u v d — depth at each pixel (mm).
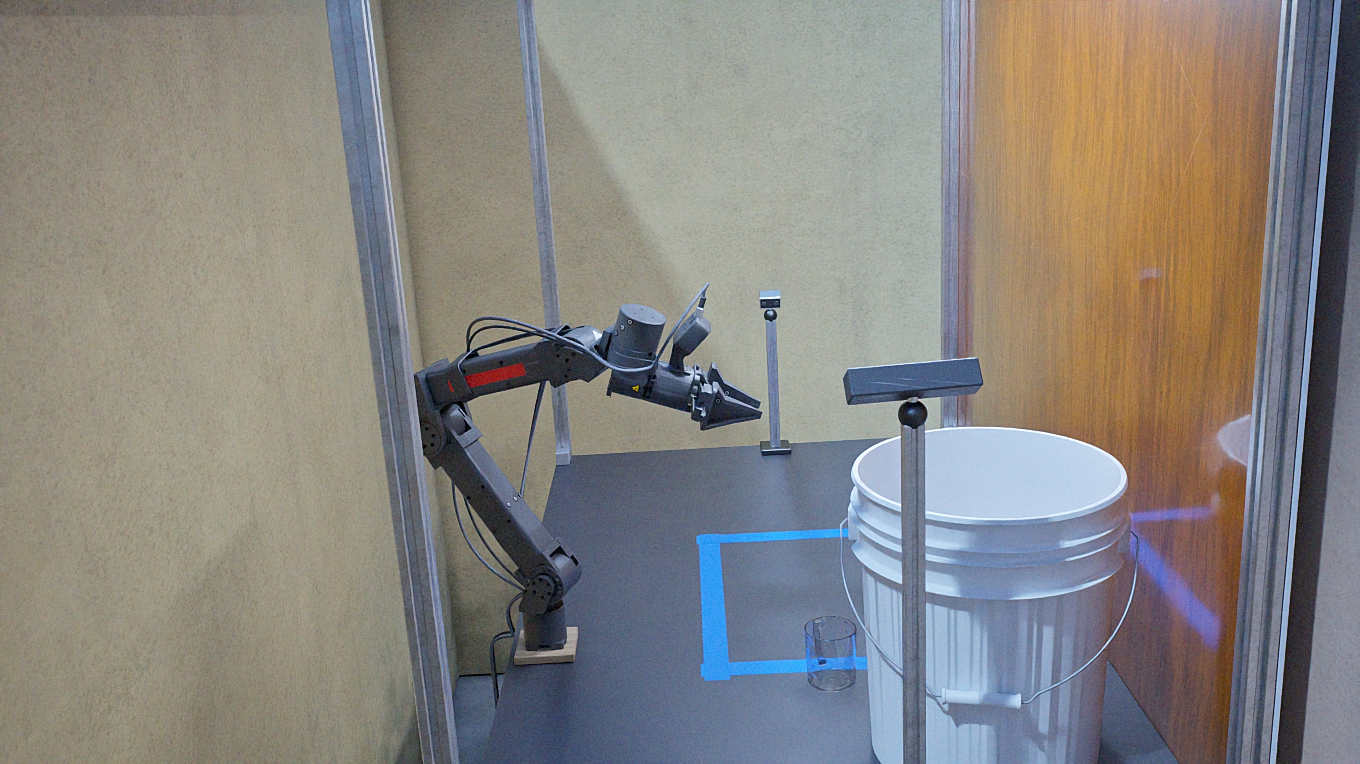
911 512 1199
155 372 1634
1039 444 1555
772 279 3281
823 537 2164
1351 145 1121
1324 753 1233
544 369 1674
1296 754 1292
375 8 3019
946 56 2397
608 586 2028
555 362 1654
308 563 2239
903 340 3330
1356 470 1144
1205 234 1323
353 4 1039
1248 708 1225
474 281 3275
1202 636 1391
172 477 1668
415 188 3207
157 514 1615
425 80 3133
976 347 2394
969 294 2428
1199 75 1315
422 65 3123
